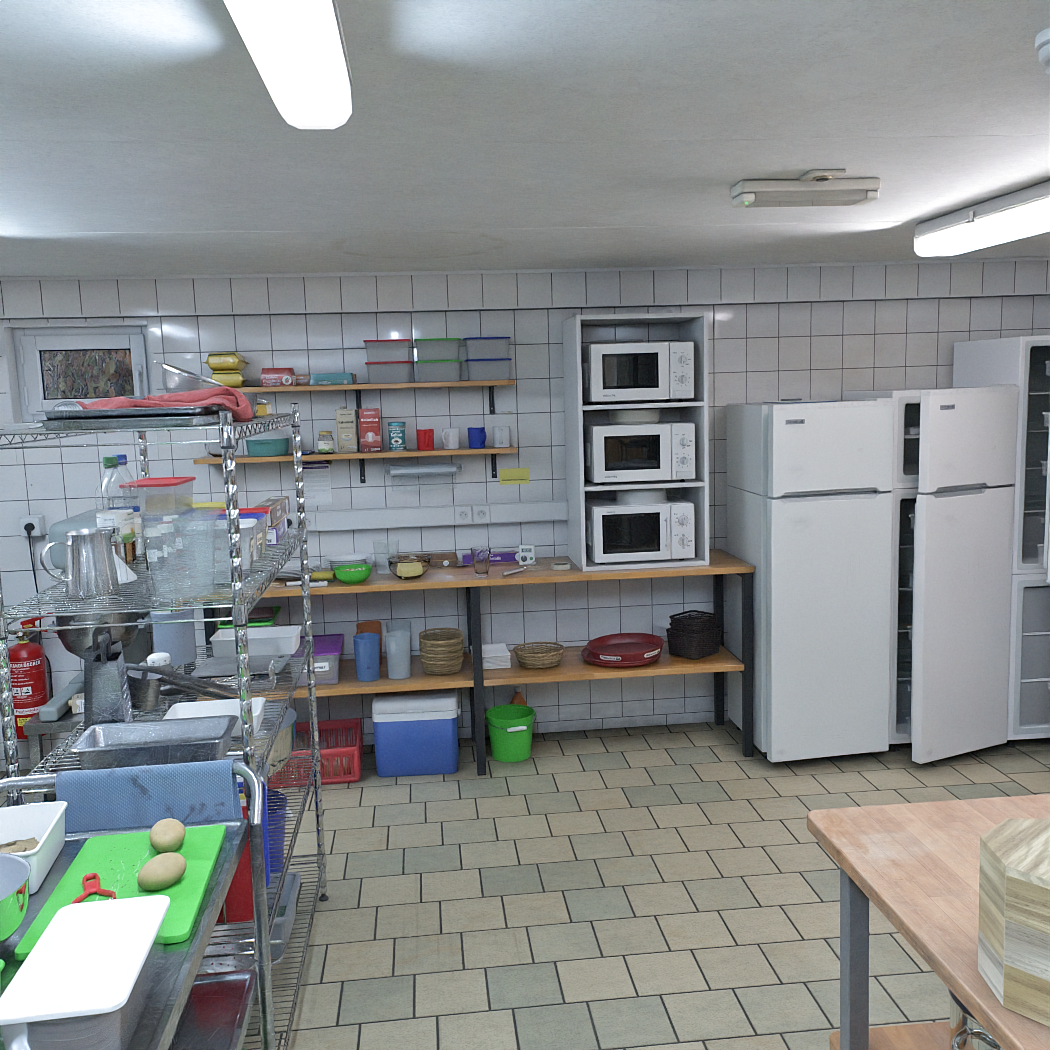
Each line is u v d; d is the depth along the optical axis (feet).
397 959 9.965
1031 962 4.280
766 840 12.268
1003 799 6.491
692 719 16.483
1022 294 15.869
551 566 14.792
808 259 14.950
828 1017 8.898
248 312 14.657
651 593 16.135
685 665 14.777
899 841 5.944
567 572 14.501
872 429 14.017
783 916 10.546
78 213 9.520
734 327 15.714
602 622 16.108
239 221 10.151
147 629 15.352
